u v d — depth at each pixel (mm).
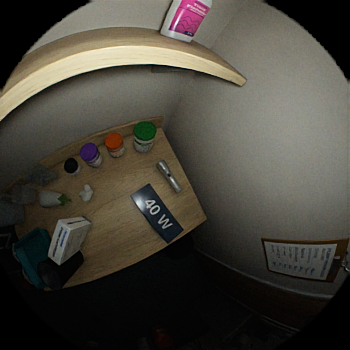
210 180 519
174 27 69
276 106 170
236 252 523
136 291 915
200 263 1292
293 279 187
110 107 306
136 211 433
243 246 458
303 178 171
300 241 166
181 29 73
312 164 140
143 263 1082
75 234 223
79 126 286
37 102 94
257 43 97
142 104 378
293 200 209
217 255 749
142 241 408
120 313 682
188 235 980
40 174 275
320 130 97
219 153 410
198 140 480
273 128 205
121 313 688
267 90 167
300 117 130
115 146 369
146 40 58
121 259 353
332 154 84
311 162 142
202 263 1210
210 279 1255
